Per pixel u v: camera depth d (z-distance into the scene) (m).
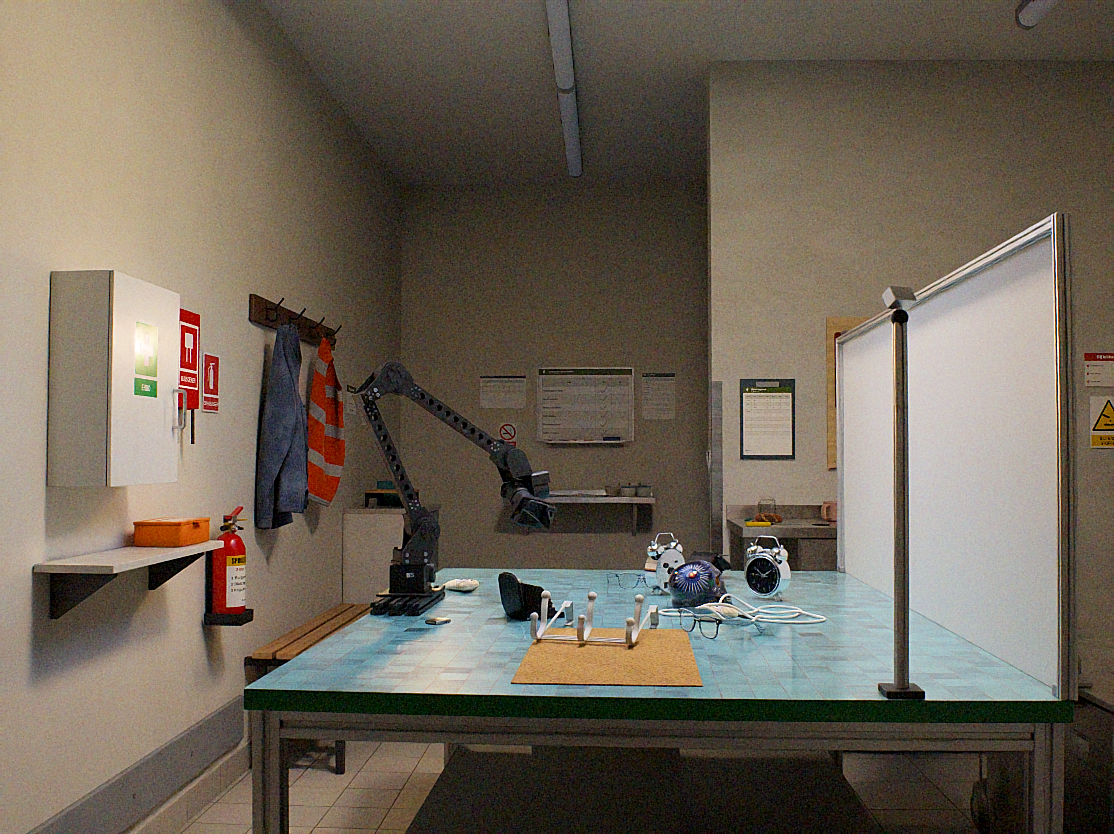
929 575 2.404
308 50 4.585
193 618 3.424
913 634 2.204
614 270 6.860
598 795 2.571
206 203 3.536
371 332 6.059
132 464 2.619
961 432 2.169
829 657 1.961
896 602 1.648
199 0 3.447
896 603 1.648
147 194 3.072
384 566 5.367
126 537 2.941
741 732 1.649
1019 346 1.835
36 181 2.456
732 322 4.668
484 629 2.284
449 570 3.440
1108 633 4.539
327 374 4.705
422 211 6.938
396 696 1.672
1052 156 4.617
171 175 3.244
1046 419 1.712
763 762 3.227
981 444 2.042
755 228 4.676
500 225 6.908
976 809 2.536
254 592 4.029
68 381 2.514
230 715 3.696
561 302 6.871
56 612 2.513
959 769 3.904
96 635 2.757
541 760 2.584
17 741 2.366
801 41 4.474
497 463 2.776
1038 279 1.744
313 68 4.804
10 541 2.351
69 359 2.516
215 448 3.629
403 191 6.949
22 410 2.404
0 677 2.302
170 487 3.247
